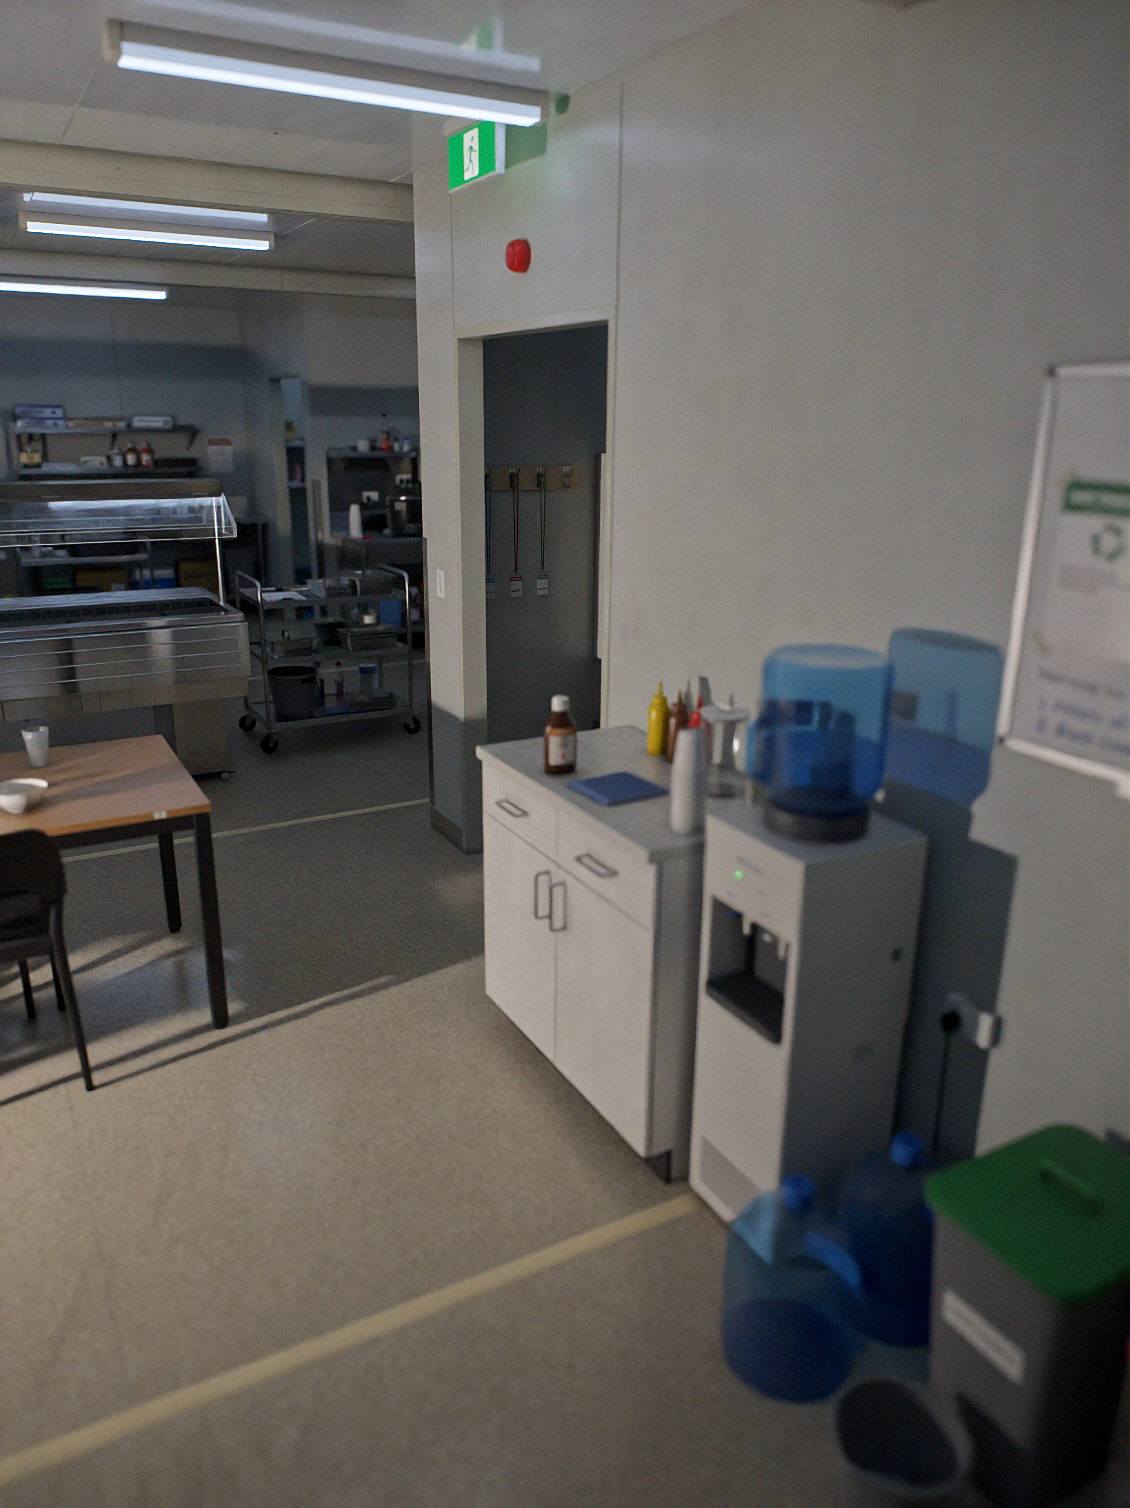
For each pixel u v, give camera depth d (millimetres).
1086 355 1897
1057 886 2097
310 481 8665
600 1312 2318
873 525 2387
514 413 4604
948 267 2123
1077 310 1900
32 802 3054
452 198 3973
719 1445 2021
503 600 4811
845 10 2260
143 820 3073
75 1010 2999
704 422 2858
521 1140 2865
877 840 2256
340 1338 2244
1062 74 1865
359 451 8537
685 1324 2290
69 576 9834
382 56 2874
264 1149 2820
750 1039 2363
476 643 4467
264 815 5156
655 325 2989
